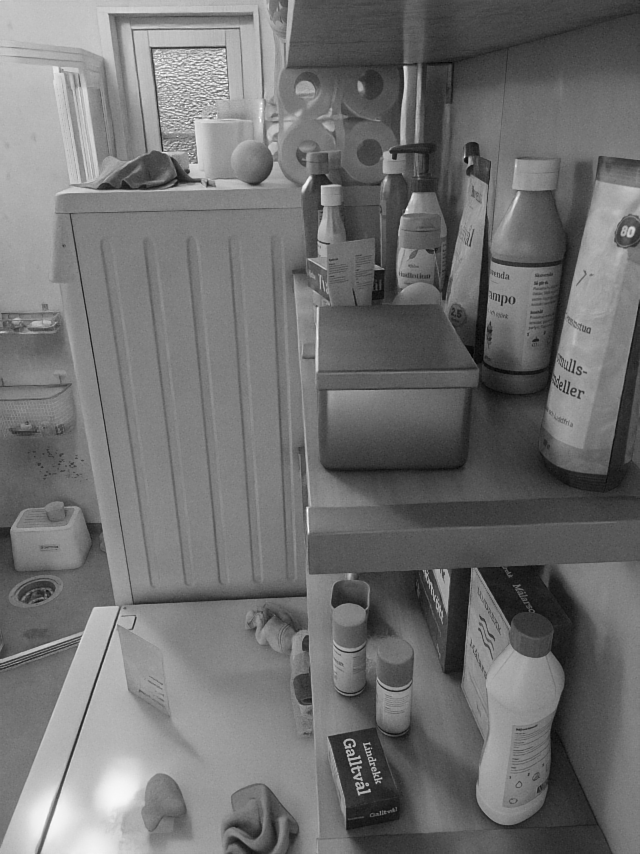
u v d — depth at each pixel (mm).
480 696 695
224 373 1242
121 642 1168
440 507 465
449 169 1072
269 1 823
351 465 511
